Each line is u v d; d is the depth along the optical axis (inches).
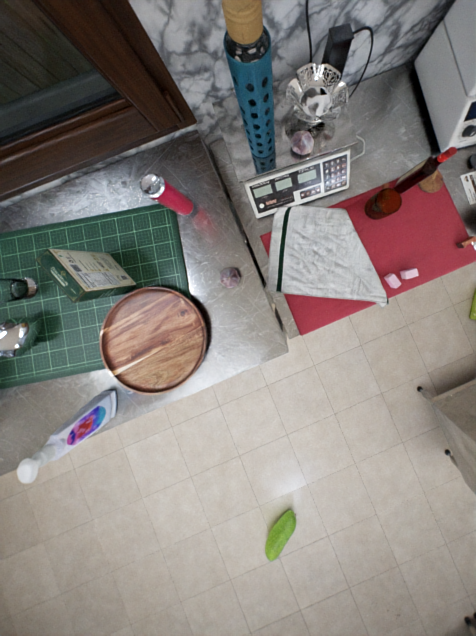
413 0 16.74
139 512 52.18
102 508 52.22
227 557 51.77
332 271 21.92
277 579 51.57
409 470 52.75
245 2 7.83
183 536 51.96
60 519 52.09
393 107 22.84
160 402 18.98
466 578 51.66
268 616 51.19
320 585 51.52
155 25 11.95
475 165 22.17
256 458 52.81
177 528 52.04
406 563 51.78
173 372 18.60
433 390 53.64
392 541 52.01
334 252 22.01
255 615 51.20
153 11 11.37
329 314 21.81
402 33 19.37
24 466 12.62
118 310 18.79
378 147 22.64
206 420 53.20
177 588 51.43
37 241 19.46
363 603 51.36
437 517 52.28
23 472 12.58
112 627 51.01
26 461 12.74
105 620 51.07
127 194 19.81
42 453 13.40
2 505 52.20
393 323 54.36
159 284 19.31
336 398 53.50
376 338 54.22
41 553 51.72
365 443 53.02
